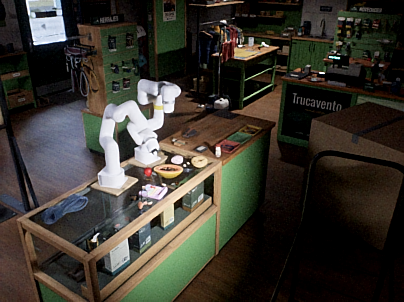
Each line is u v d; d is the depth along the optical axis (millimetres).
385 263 2076
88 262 1693
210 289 2728
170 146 2804
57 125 5558
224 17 9200
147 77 8135
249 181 3170
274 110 6295
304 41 7769
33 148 4834
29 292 2680
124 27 4152
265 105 6525
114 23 4150
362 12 6047
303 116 4841
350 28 6226
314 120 3361
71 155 4666
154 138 2241
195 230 2517
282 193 3928
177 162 2516
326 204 3490
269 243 3200
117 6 7594
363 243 3217
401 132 3118
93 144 4622
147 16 7274
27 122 5652
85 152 4748
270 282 2797
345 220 3354
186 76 8257
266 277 2843
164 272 2327
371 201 3086
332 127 3221
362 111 3581
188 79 8030
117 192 2186
